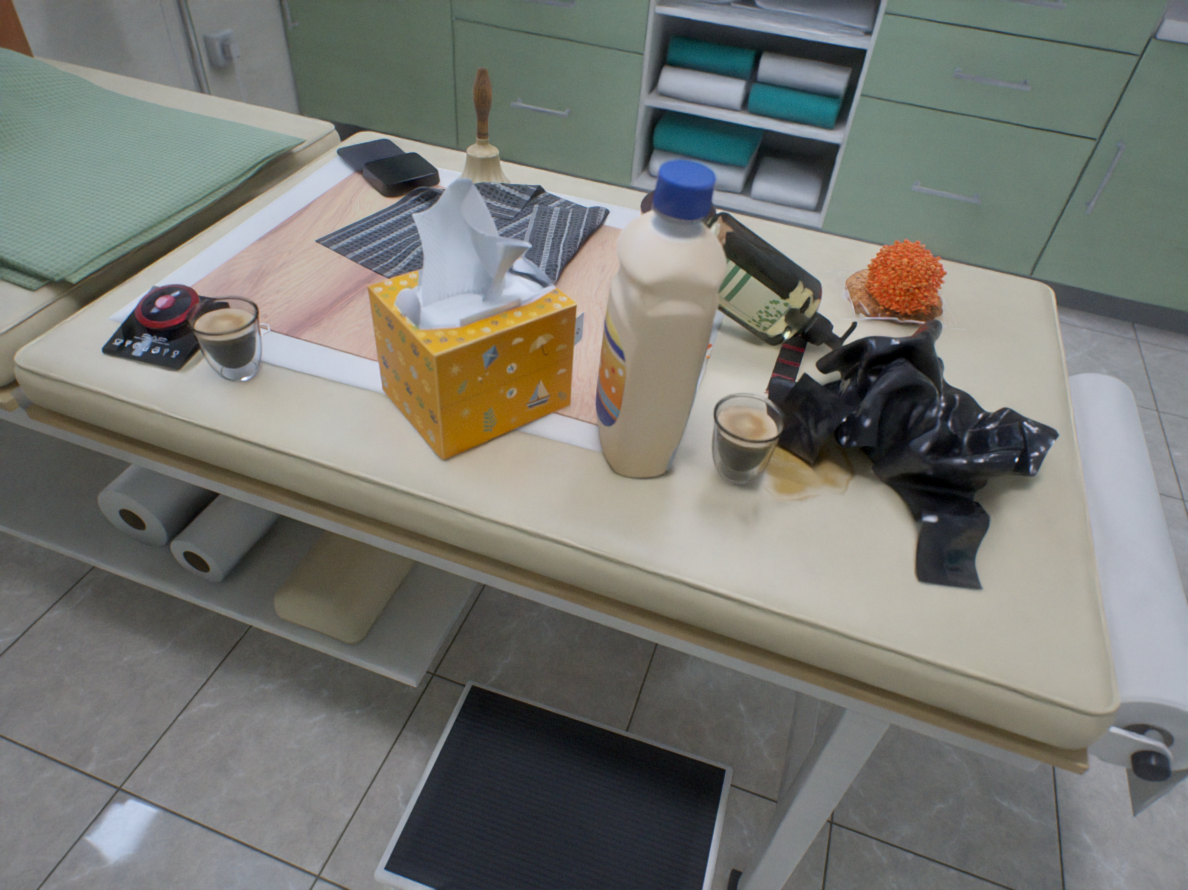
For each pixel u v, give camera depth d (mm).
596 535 675
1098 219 2097
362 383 794
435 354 638
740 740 1275
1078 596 663
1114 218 2083
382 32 2441
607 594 692
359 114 2651
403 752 1222
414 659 1062
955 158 2122
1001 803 1230
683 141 2403
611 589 683
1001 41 1924
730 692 1337
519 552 694
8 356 837
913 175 2185
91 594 1388
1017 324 968
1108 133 1967
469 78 2442
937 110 2066
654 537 676
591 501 701
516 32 2304
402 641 1081
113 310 858
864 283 983
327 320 863
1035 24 1880
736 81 2263
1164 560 797
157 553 1159
